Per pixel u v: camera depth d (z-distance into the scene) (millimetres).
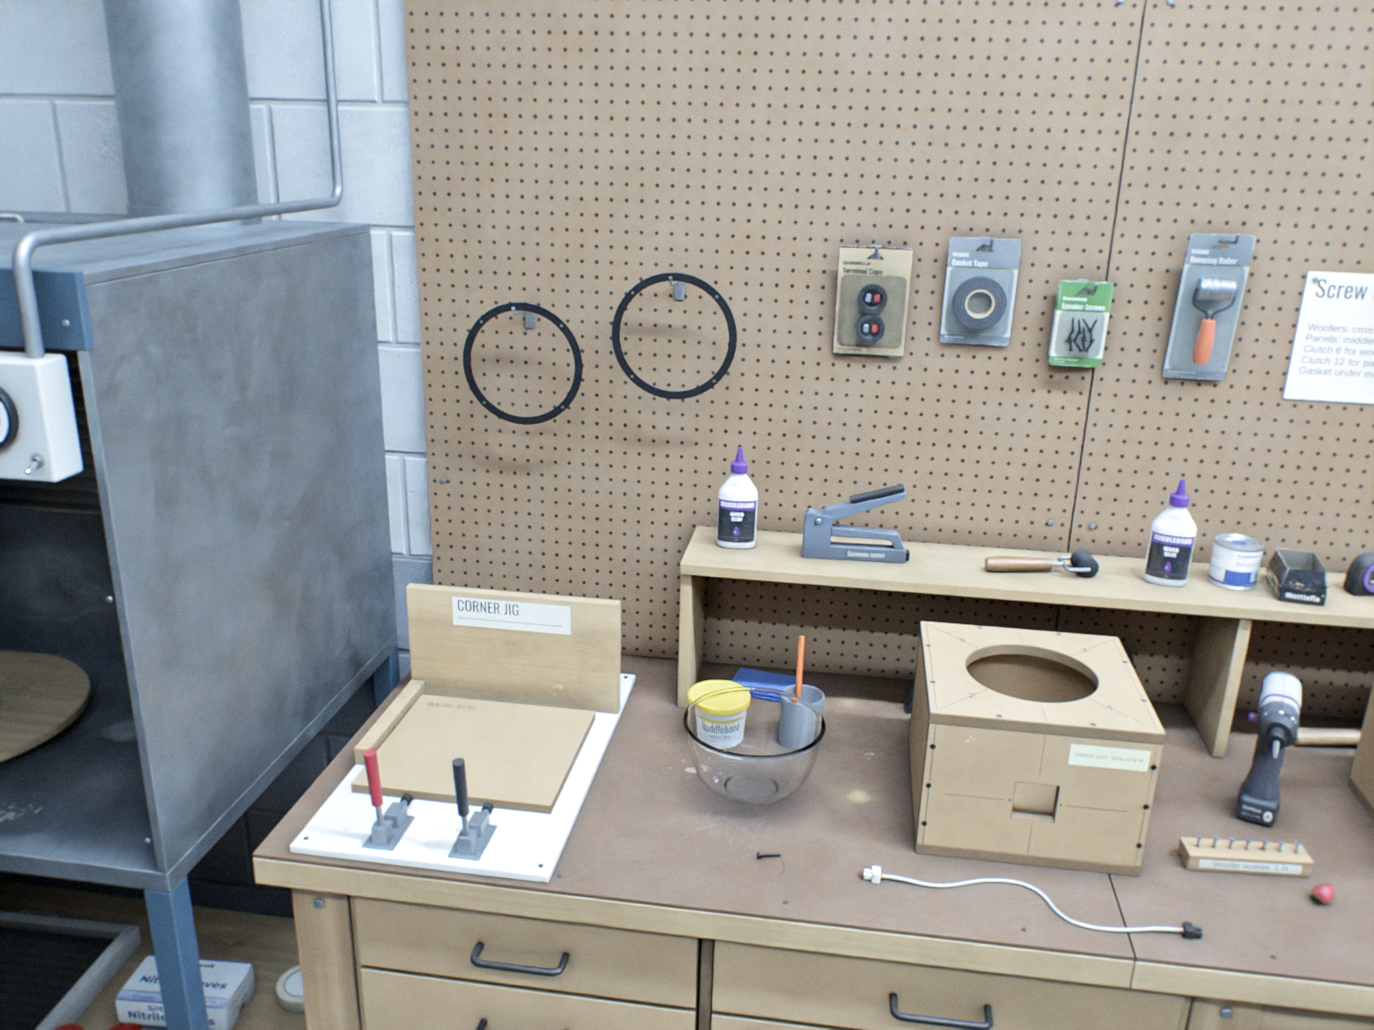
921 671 1666
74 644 2037
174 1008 1539
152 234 1651
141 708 1384
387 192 1920
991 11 1676
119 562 1321
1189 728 1903
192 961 1537
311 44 1859
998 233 1776
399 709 1809
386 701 1919
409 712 1829
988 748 1482
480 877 1475
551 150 1835
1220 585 1789
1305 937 1402
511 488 2038
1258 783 1629
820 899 1451
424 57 1817
